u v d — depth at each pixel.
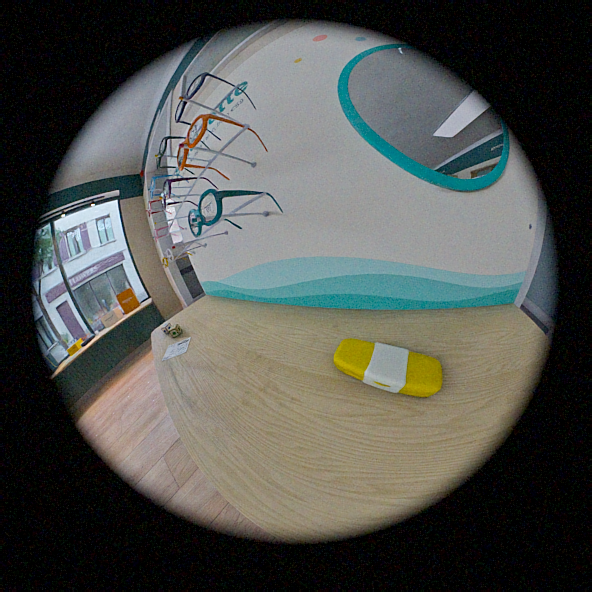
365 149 0.123
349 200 0.180
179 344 0.266
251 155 0.199
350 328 0.228
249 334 0.279
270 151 0.182
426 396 0.067
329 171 0.168
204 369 0.189
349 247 0.219
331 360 0.177
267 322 0.310
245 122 0.153
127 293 0.825
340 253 0.233
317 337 0.231
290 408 0.118
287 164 0.187
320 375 0.157
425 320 0.171
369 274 0.224
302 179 0.194
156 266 1.310
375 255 0.203
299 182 0.199
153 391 0.387
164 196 0.160
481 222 0.068
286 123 0.138
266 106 0.120
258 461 0.054
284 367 0.183
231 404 0.126
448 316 0.147
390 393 0.099
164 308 1.411
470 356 0.067
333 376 0.150
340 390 0.128
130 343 0.652
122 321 0.612
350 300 0.268
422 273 0.170
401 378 0.090
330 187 0.182
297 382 0.154
